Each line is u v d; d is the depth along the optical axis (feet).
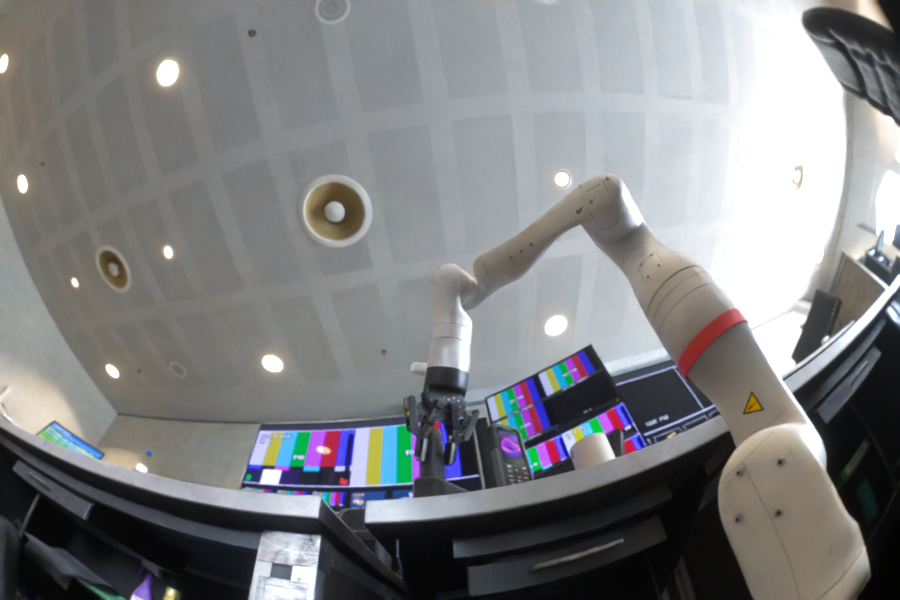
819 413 0.870
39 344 9.000
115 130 6.574
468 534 1.137
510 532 1.108
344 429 5.563
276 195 7.880
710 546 1.035
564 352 10.542
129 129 6.633
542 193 7.883
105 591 1.650
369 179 7.745
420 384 11.126
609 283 9.201
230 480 9.918
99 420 11.795
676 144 6.947
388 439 5.254
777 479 0.310
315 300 9.425
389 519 1.065
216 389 11.511
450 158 7.499
